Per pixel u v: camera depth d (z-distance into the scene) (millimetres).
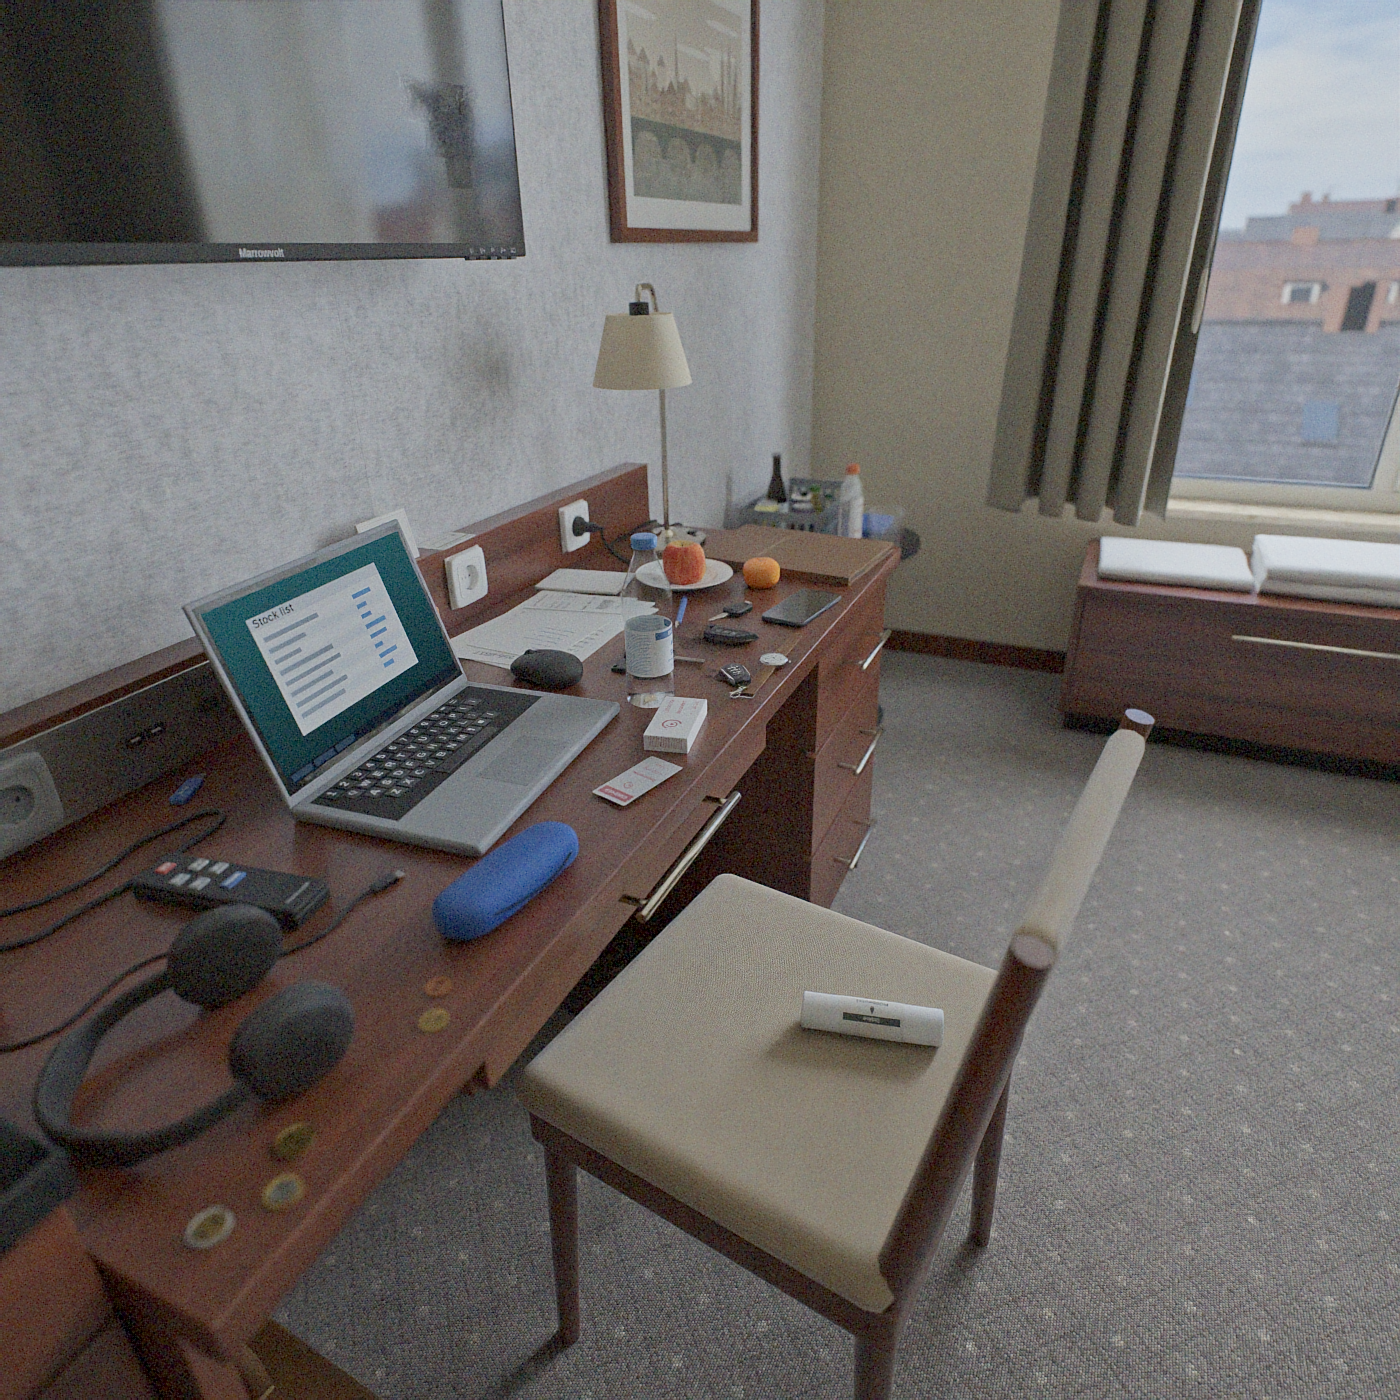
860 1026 1007
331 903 819
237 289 1062
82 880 849
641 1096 961
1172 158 2143
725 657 1298
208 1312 500
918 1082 969
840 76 2584
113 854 896
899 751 2563
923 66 2492
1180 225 2068
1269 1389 1117
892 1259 774
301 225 988
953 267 2657
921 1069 984
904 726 2697
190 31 847
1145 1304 1210
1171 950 1815
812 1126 923
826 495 2514
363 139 1044
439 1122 1494
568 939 787
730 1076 982
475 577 1448
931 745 2590
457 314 1403
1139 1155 1408
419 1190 1385
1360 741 2288
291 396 1153
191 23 846
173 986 676
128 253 829
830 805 1672
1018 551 2902
